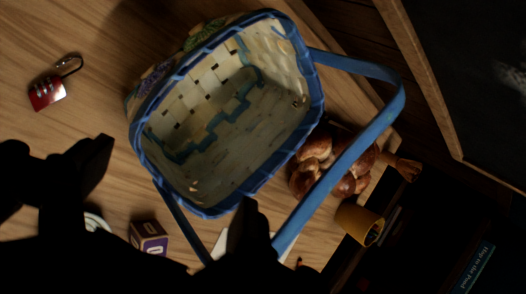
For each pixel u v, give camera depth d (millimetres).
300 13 519
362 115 701
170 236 485
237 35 398
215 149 417
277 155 392
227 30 286
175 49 381
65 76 296
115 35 325
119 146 379
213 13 395
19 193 104
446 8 296
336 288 1196
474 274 970
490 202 1071
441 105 520
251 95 446
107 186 385
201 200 378
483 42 305
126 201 412
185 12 370
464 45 335
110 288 79
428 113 659
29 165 107
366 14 434
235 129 427
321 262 850
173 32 371
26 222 319
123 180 399
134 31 338
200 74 414
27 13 249
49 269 65
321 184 253
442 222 1328
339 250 1518
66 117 320
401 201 1266
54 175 104
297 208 245
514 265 1112
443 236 1306
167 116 407
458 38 331
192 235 273
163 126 407
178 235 495
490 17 262
